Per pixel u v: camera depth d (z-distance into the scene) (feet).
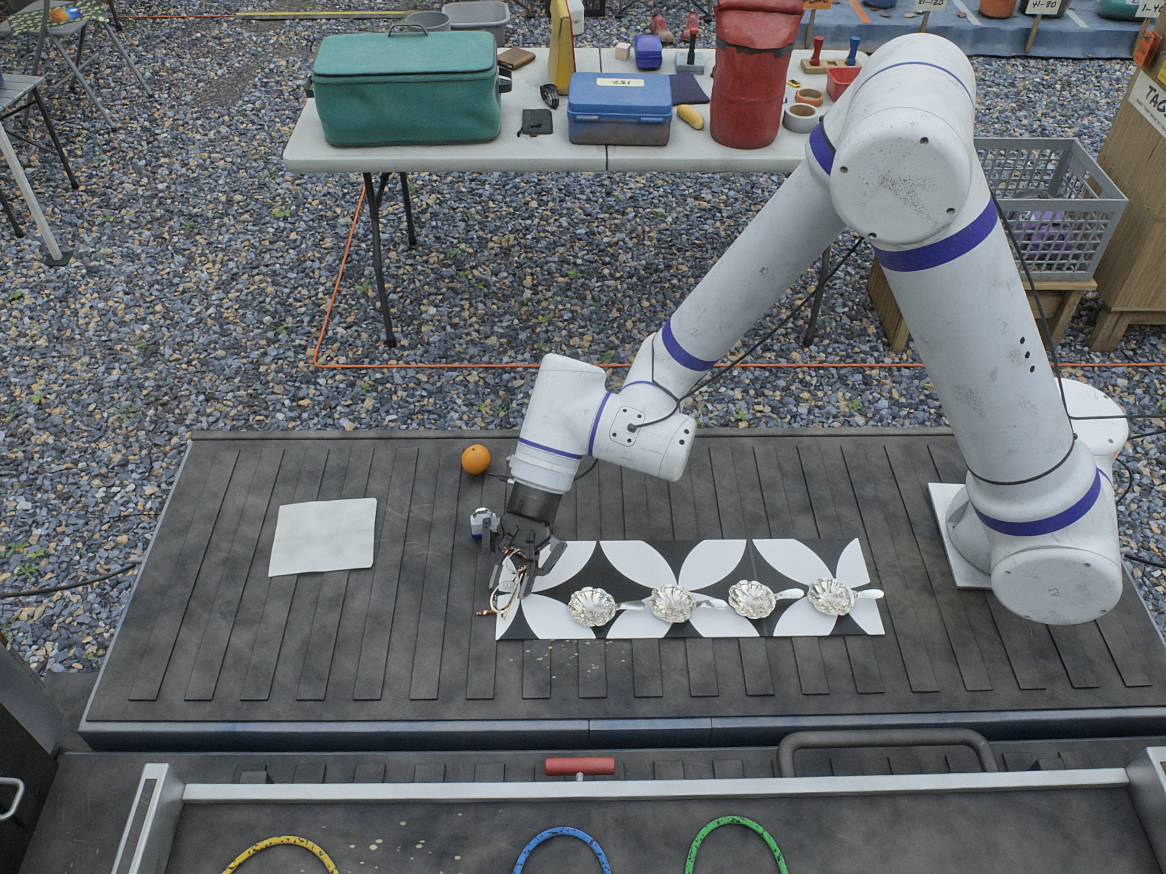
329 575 4.636
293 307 10.563
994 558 3.915
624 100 8.144
